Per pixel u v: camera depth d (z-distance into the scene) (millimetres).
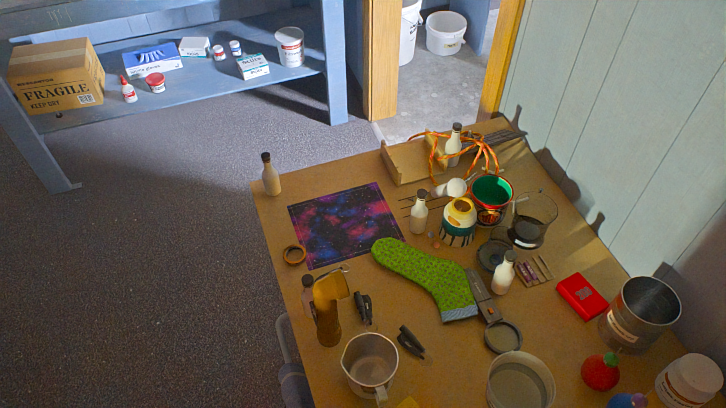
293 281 1133
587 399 973
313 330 1062
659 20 890
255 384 1887
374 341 985
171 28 2774
